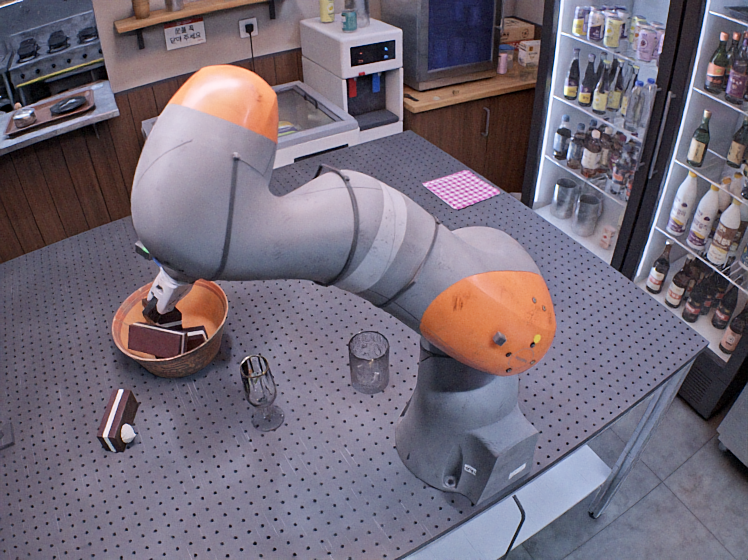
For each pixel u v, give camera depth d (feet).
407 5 7.645
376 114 8.210
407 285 2.046
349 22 7.060
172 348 3.541
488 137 9.028
